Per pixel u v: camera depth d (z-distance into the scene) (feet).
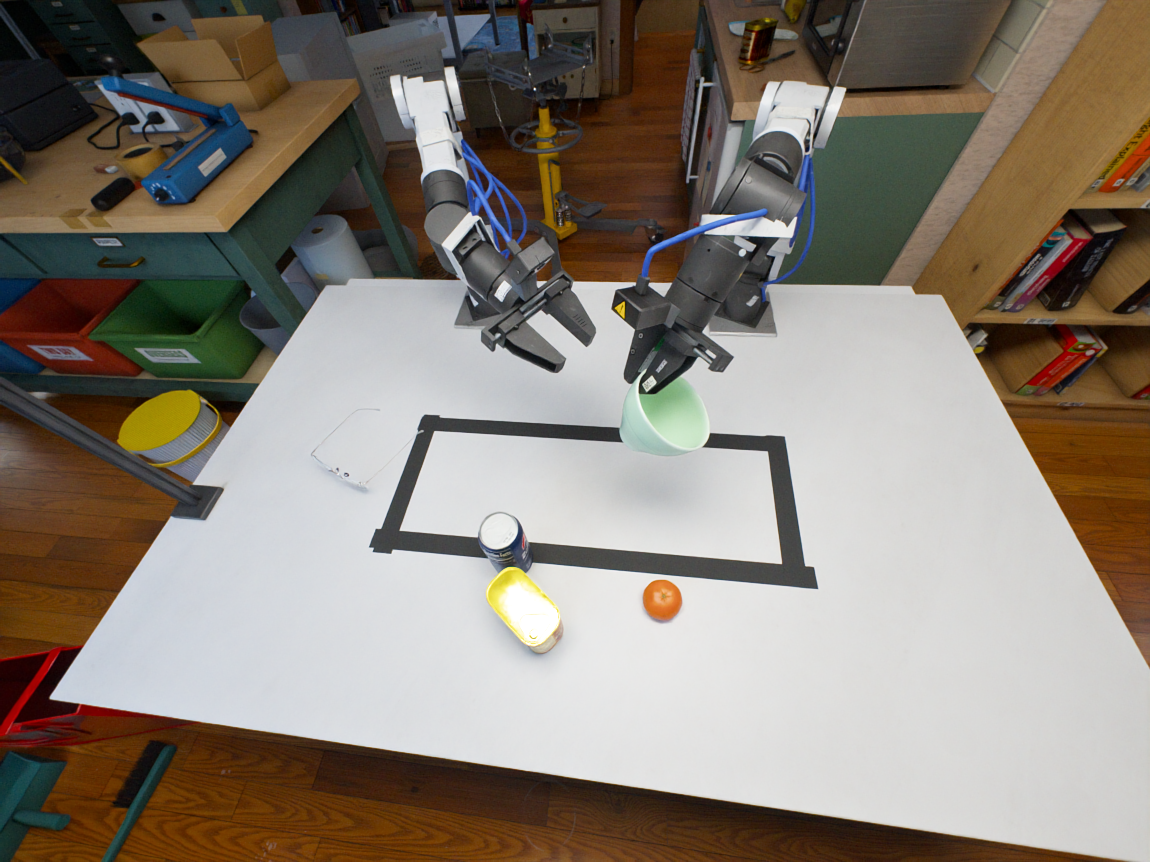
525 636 1.733
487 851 3.349
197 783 3.715
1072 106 3.161
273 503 2.460
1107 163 2.963
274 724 1.849
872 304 3.037
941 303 2.997
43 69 4.140
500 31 15.491
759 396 2.653
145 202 3.423
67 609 4.654
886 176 4.071
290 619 2.091
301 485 2.515
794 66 4.098
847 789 1.607
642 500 2.317
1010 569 1.999
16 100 3.982
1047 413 5.076
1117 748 1.621
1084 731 1.655
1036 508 2.150
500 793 3.540
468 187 1.609
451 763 3.674
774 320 2.973
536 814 3.452
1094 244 3.493
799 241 4.671
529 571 2.144
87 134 4.348
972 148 3.792
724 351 1.508
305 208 4.314
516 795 3.526
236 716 1.876
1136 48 2.771
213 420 5.263
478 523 2.307
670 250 7.530
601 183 8.990
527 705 1.826
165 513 5.242
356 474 2.532
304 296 5.336
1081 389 4.887
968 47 3.320
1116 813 1.524
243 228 3.583
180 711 1.901
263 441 2.717
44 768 3.705
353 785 3.635
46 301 5.684
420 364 3.006
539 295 1.840
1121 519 4.437
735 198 1.330
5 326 5.323
